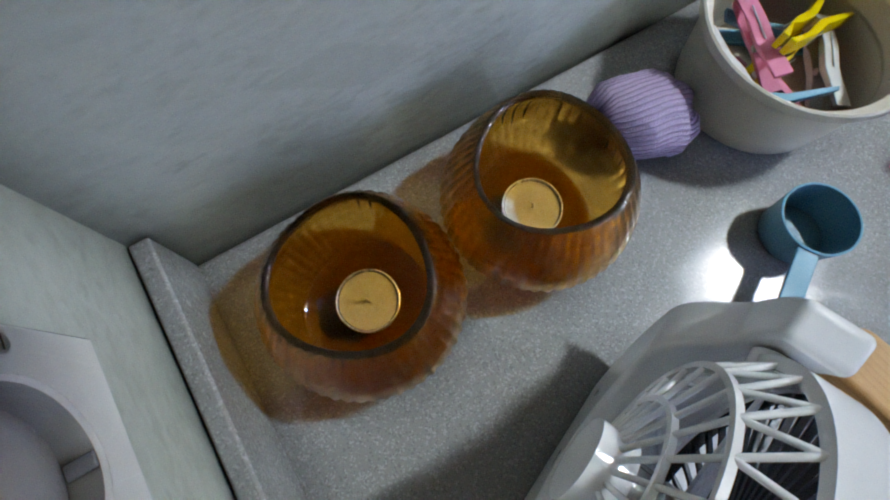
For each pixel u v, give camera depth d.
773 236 0.321
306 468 0.295
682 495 0.149
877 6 0.330
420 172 0.351
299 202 0.339
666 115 0.316
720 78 0.316
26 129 0.185
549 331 0.318
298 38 0.216
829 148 0.357
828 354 0.184
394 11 0.233
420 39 0.260
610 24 0.360
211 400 0.249
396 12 0.234
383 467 0.295
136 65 0.186
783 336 0.189
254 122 0.246
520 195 0.329
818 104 0.354
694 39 0.337
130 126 0.208
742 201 0.345
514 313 0.322
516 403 0.306
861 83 0.341
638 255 0.333
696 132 0.328
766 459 0.143
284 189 0.315
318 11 0.209
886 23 0.328
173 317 0.261
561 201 0.325
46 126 0.188
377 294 0.310
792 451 0.187
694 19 0.389
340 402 0.306
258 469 0.246
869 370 0.279
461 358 0.313
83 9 0.159
